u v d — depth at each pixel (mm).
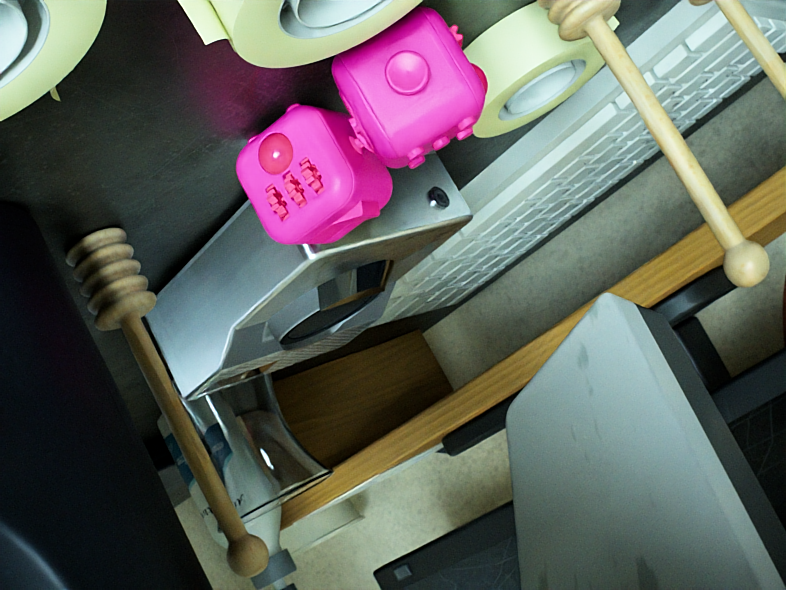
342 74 262
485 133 347
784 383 508
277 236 287
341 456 683
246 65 256
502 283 818
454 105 259
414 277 521
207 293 357
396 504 918
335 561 978
